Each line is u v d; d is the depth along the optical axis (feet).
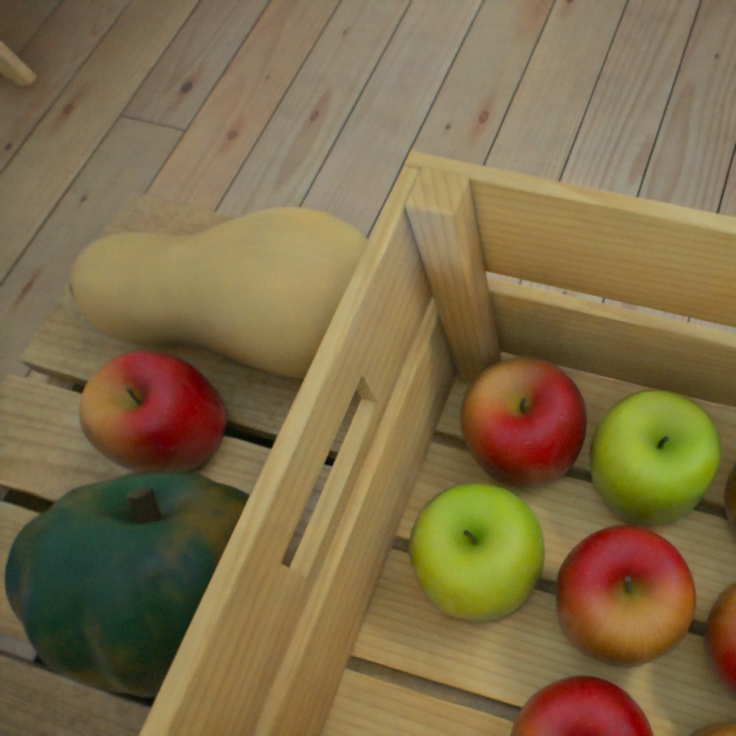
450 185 0.973
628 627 1.056
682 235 0.971
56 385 1.588
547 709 1.018
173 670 0.744
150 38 4.105
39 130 3.854
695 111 3.781
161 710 0.730
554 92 3.860
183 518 1.059
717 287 1.053
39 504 1.585
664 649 1.081
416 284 1.088
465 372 1.406
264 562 0.835
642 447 1.164
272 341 1.257
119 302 1.353
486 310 1.247
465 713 1.205
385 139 3.764
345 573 1.103
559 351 1.372
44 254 3.536
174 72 3.995
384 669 1.274
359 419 1.050
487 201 1.021
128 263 1.338
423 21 4.099
